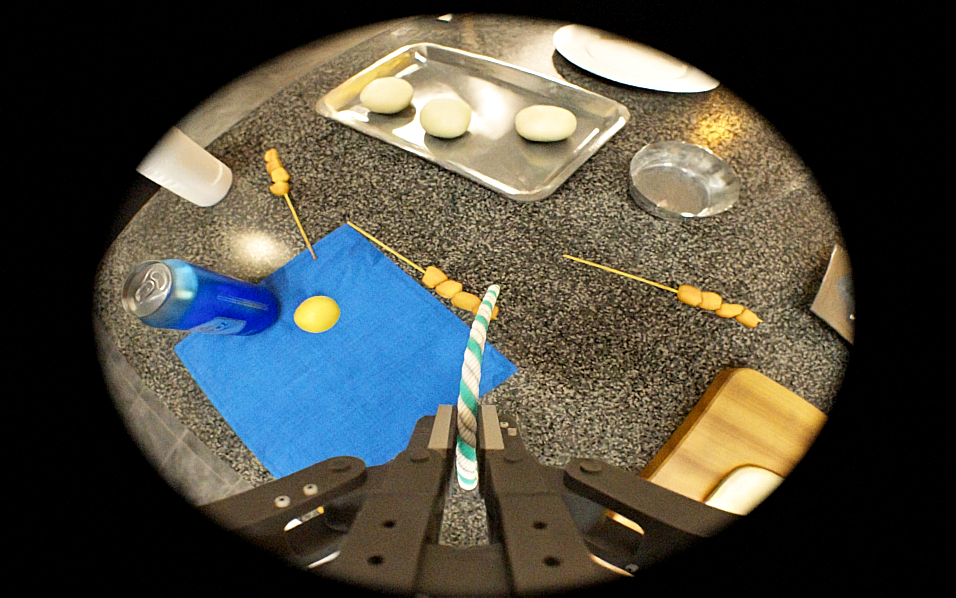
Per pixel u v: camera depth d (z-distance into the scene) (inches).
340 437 11.15
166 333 12.56
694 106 13.62
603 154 13.17
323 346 11.95
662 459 9.84
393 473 2.84
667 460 9.65
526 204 12.82
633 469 10.34
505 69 13.65
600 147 12.29
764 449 9.42
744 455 9.44
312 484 2.58
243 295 10.25
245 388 11.77
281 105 15.17
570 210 12.64
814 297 11.21
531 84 13.71
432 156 12.49
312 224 13.23
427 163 13.56
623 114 12.50
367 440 11.08
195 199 13.01
